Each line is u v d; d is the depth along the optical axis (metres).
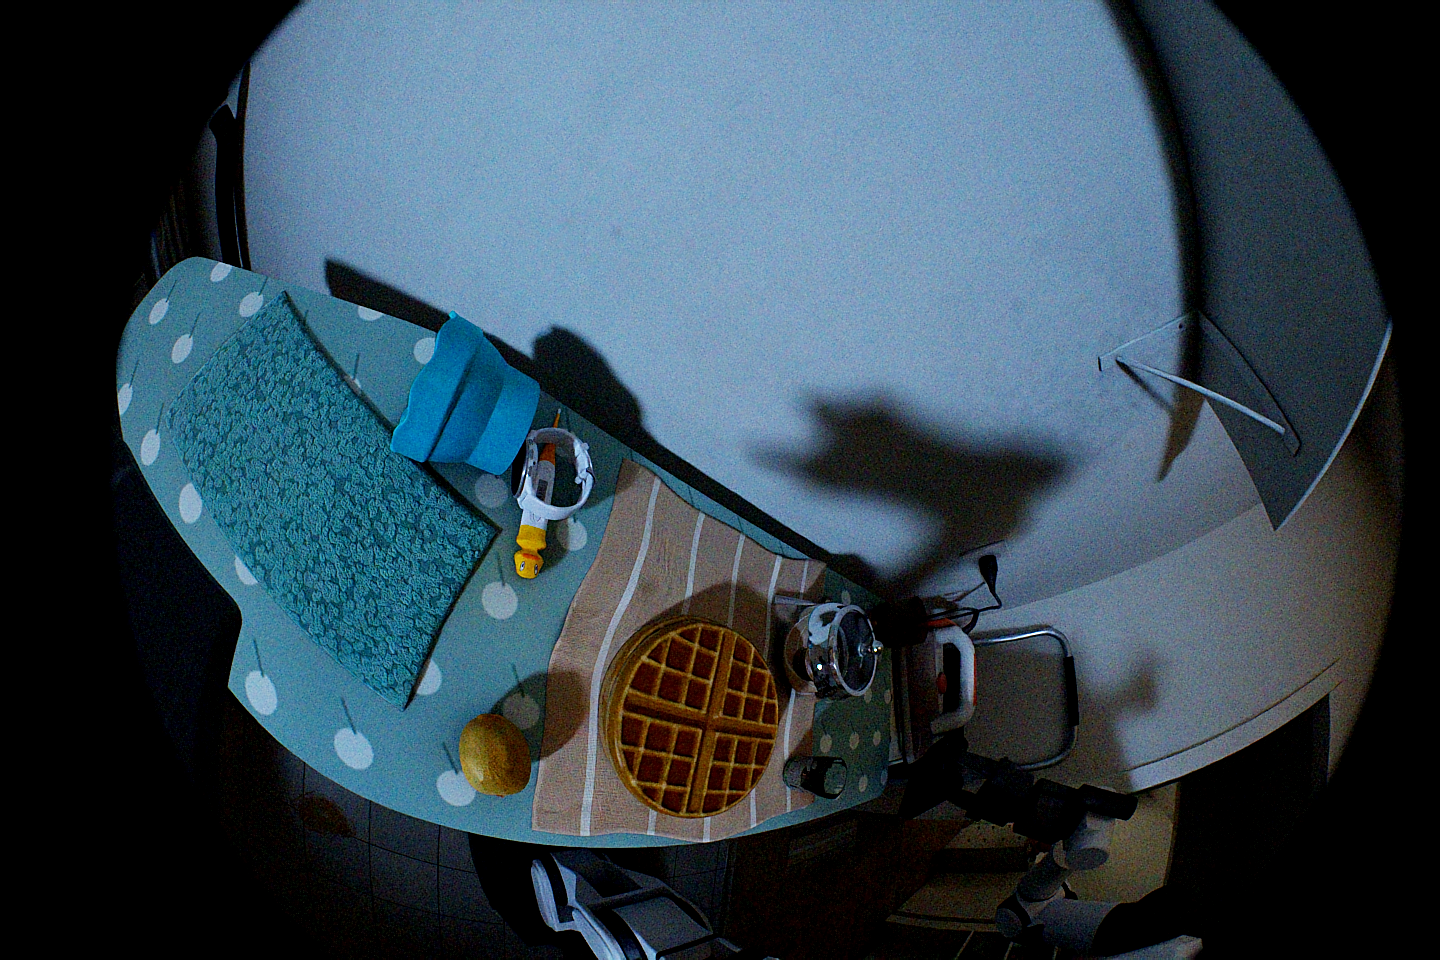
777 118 0.156
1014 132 0.129
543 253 0.234
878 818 1.627
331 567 0.122
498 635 0.202
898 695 0.586
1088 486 0.388
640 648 0.249
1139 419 0.280
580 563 0.272
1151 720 0.387
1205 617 0.386
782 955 0.737
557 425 0.292
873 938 1.069
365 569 0.142
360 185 0.138
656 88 0.140
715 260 0.241
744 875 0.931
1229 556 0.379
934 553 0.575
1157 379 0.233
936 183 0.173
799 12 0.097
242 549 0.065
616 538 0.305
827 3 0.090
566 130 0.157
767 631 0.395
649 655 0.247
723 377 0.331
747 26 0.107
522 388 0.208
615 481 0.325
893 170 0.173
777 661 0.390
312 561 0.111
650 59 0.123
